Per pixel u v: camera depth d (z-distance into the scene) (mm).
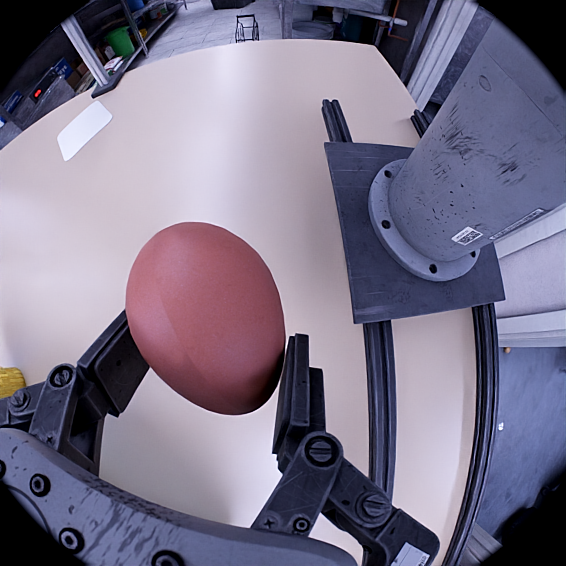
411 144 244
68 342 199
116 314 206
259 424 186
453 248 147
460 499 157
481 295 179
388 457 160
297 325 203
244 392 69
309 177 232
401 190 159
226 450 181
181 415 187
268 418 187
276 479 175
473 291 180
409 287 182
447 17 433
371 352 180
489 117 62
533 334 464
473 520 130
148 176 237
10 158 280
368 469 175
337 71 276
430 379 191
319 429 62
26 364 192
